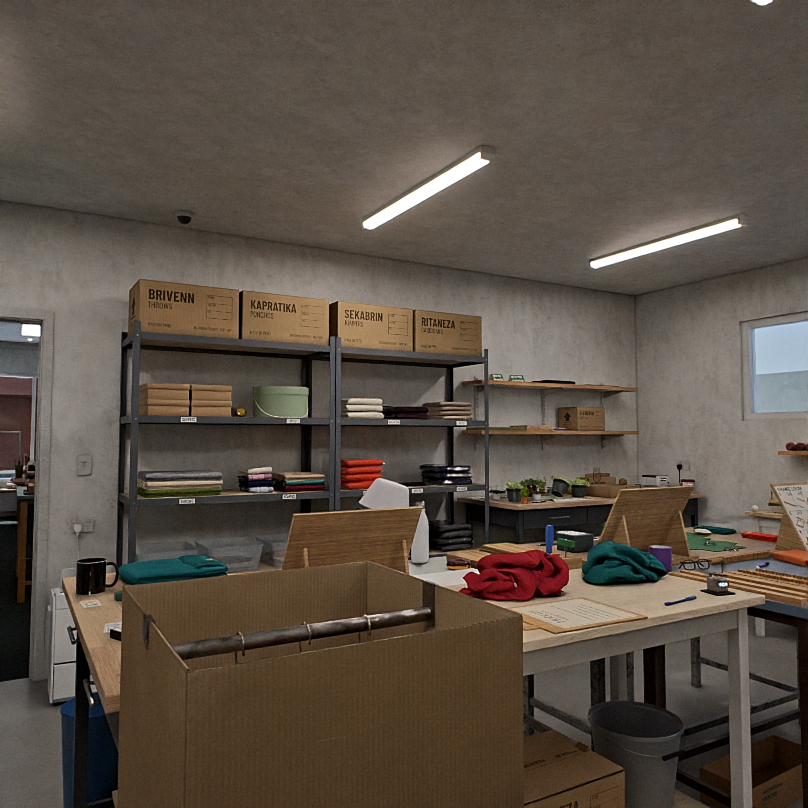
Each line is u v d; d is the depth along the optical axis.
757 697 3.584
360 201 3.854
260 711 0.825
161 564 2.298
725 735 2.740
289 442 4.632
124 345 4.004
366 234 4.484
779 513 4.630
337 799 0.869
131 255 4.176
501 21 2.181
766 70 2.471
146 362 4.191
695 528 3.695
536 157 3.244
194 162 3.308
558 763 1.964
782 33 2.244
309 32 2.242
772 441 5.218
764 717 3.329
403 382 5.105
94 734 2.314
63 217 3.996
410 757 0.924
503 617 1.068
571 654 1.687
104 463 4.046
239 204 3.907
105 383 4.069
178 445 4.264
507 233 4.458
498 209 3.987
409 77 2.522
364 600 1.469
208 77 2.524
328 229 4.377
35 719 3.295
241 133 2.990
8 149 3.160
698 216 4.109
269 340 4.114
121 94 2.650
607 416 6.161
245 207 3.958
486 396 4.865
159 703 0.913
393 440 5.039
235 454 4.442
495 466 5.500
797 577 2.381
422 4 2.096
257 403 4.202
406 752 0.922
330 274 4.844
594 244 4.711
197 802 0.783
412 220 4.192
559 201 3.850
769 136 3.014
